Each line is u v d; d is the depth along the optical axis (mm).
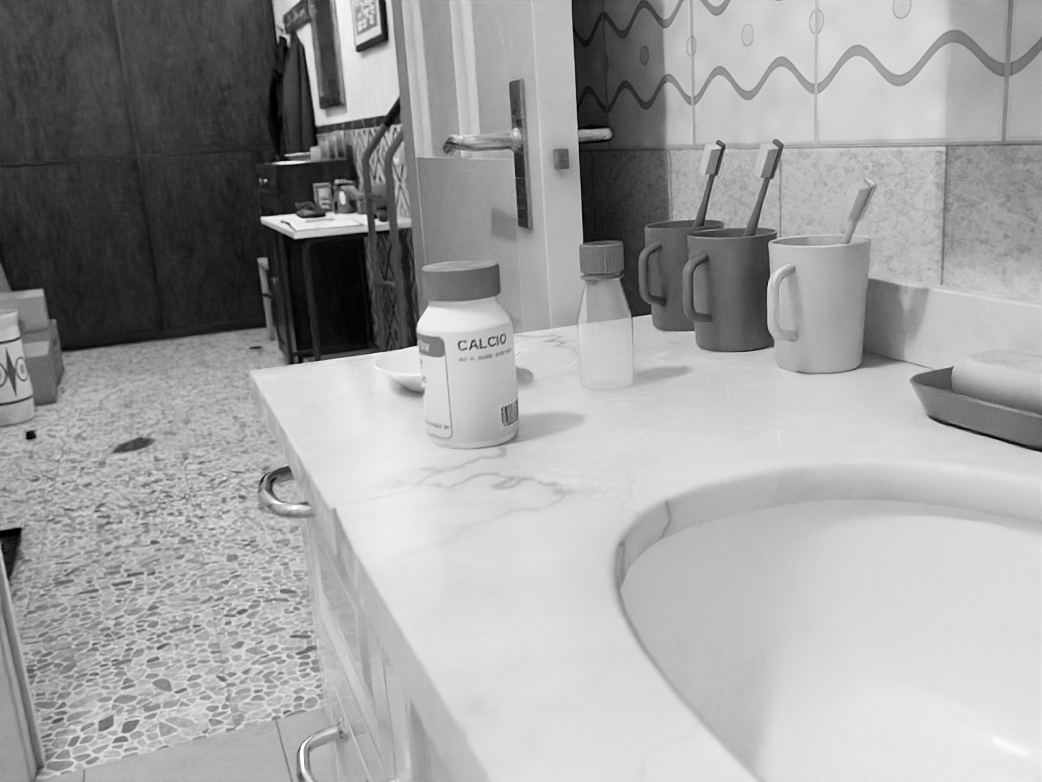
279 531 2784
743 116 941
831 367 743
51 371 4481
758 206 794
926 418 624
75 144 5448
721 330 830
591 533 483
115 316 5707
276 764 1727
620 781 299
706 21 975
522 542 478
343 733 839
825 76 824
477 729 330
